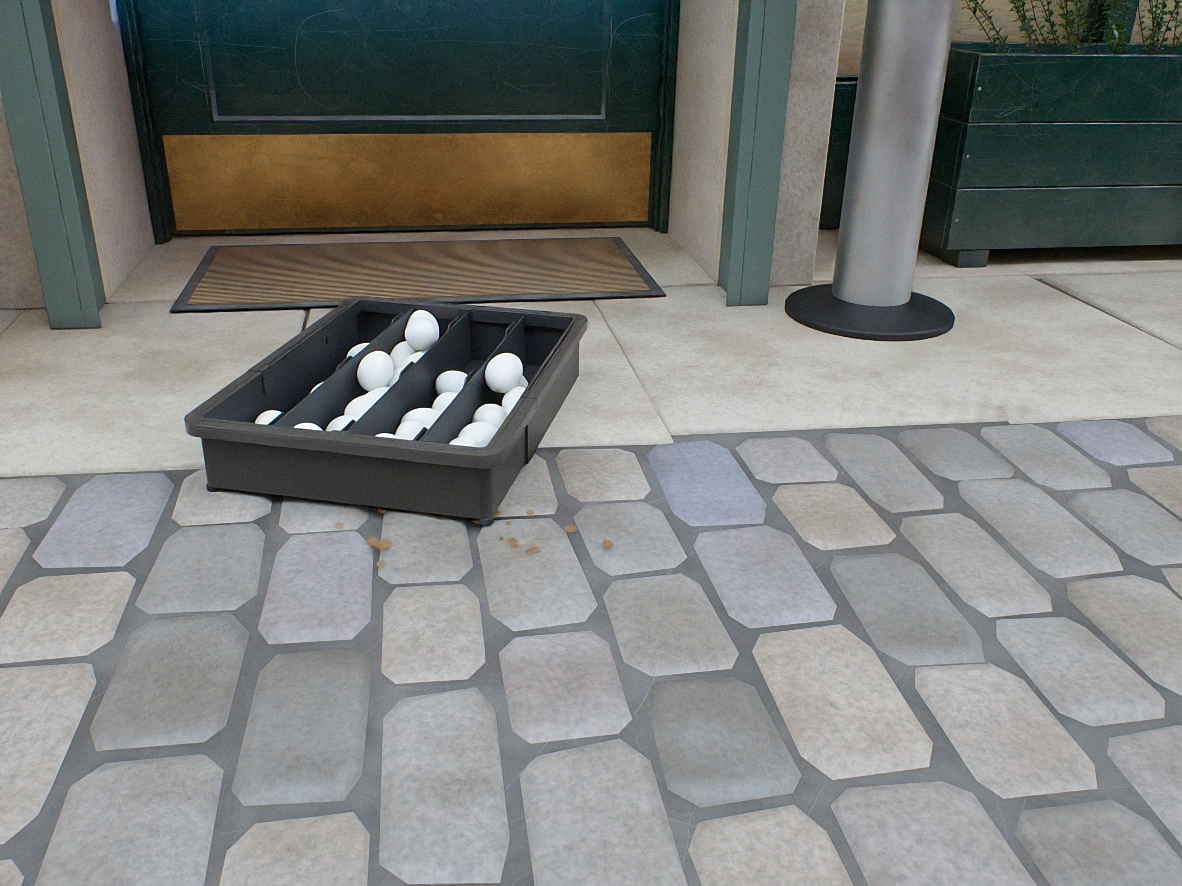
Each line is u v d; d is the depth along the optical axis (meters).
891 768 0.736
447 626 0.876
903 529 1.047
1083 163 1.877
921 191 1.548
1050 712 0.795
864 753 0.742
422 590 0.924
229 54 1.903
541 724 0.764
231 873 0.640
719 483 1.124
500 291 1.720
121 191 1.770
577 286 1.755
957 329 1.616
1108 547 1.015
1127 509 1.085
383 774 0.721
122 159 1.787
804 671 0.829
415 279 1.775
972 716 0.783
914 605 0.918
